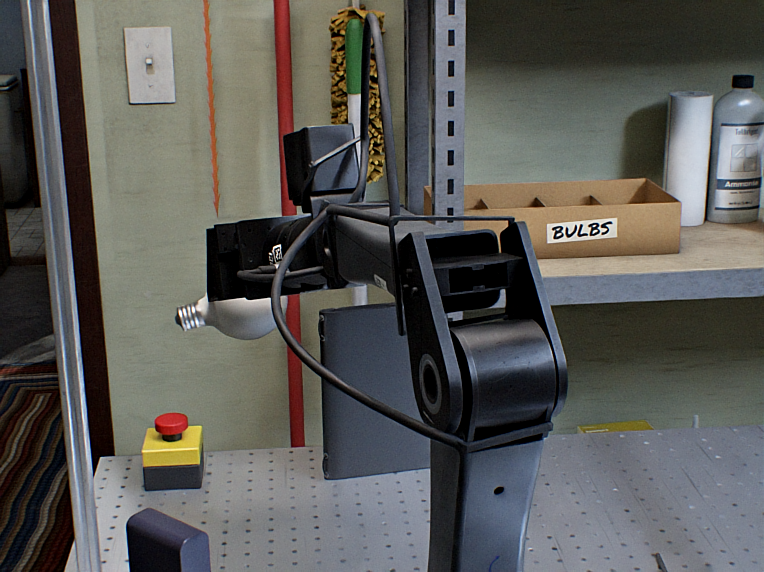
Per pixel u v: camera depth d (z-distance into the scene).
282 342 1.953
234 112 1.832
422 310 0.723
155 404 1.963
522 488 0.756
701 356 2.038
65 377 1.113
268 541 1.320
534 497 1.410
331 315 1.394
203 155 1.847
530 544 1.305
